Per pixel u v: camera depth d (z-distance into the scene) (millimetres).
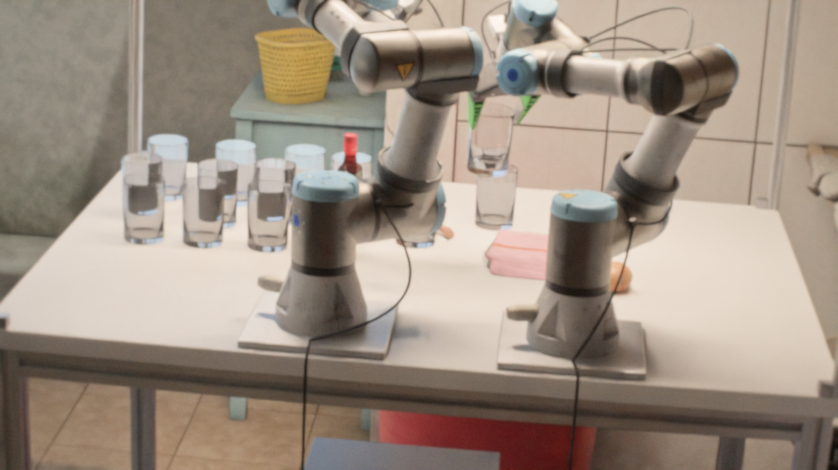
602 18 3635
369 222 2359
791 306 2604
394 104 3710
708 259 2798
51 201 5443
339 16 2299
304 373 2285
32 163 5409
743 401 2282
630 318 2520
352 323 2370
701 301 2605
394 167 2367
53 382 4378
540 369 2305
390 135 3732
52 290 2497
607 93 2286
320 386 2337
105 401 4288
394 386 2327
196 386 2352
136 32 3081
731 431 2307
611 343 2353
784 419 2295
